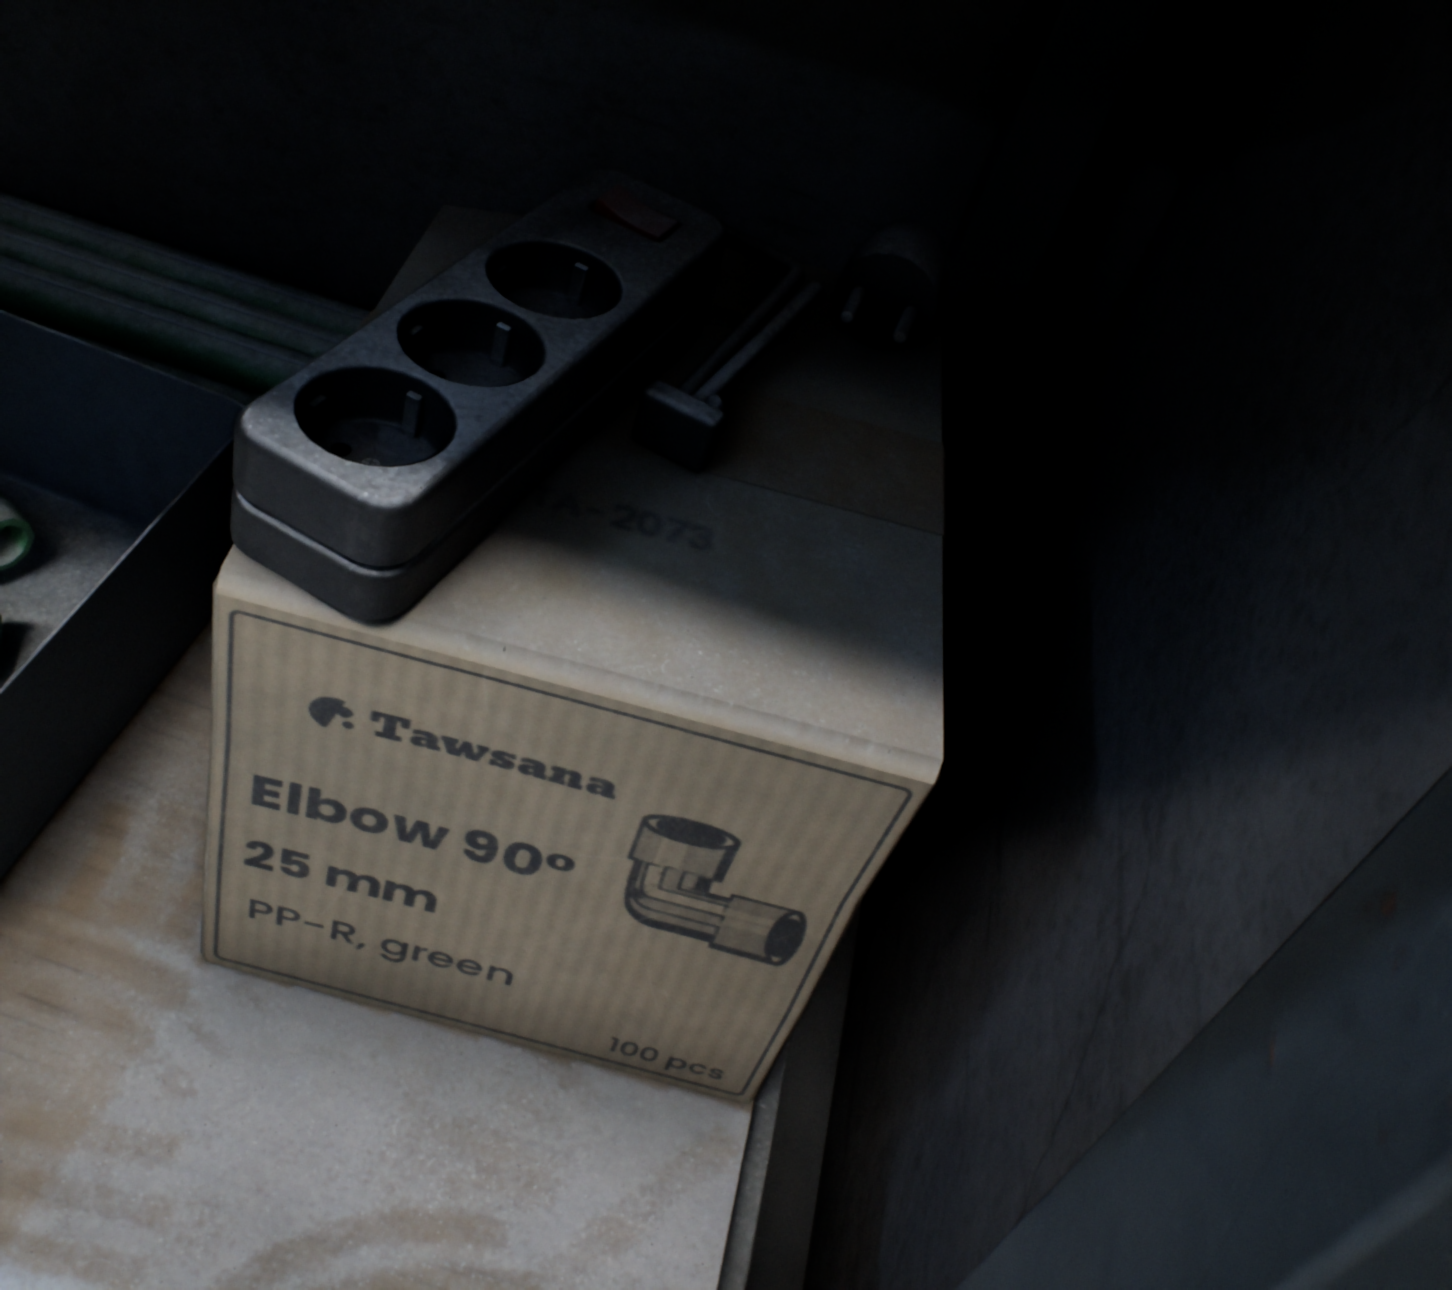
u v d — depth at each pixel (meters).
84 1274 0.439
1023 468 0.768
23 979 0.501
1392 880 0.131
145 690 0.587
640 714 0.395
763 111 0.681
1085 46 0.566
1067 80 0.575
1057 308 0.707
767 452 0.470
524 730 0.408
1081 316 0.706
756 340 0.487
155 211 0.803
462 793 0.433
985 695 0.697
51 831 0.543
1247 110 0.583
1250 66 0.600
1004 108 0.653
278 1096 0.489
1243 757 0.385
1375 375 0.382
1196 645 0.445
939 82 0.653
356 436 0.400
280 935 0.497
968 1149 0.502
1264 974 0.148
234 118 0.754
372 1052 0.507
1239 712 0.397
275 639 0.400
